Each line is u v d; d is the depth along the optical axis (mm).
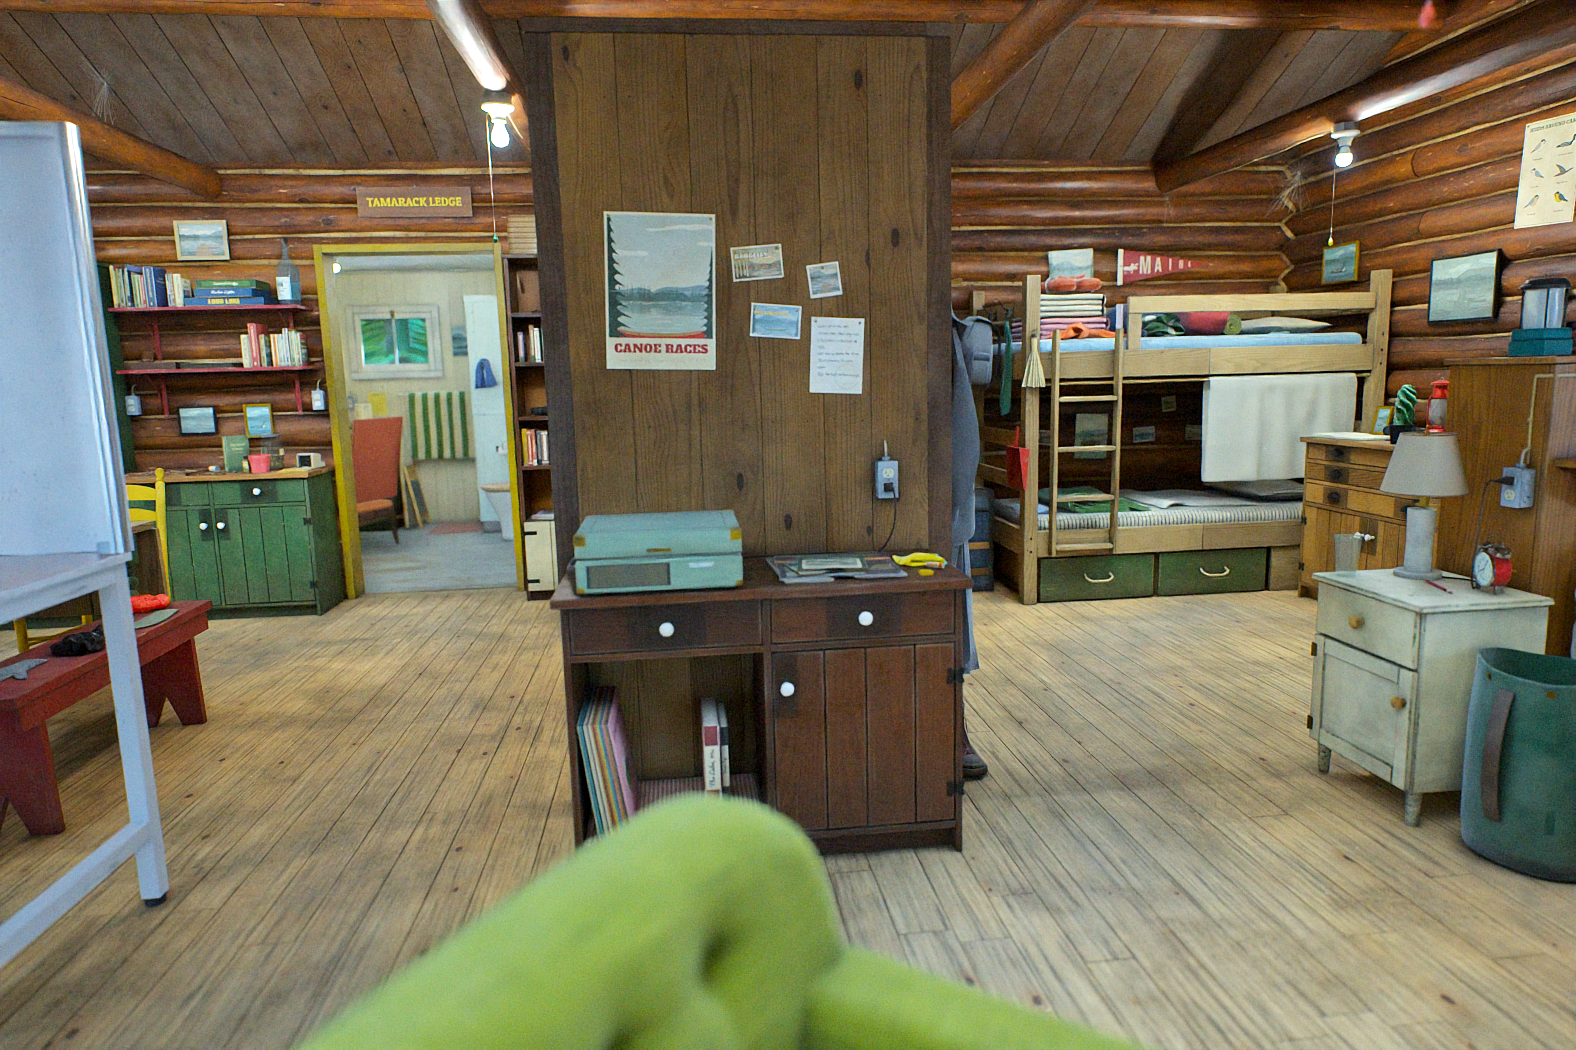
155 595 3953
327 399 5661
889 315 2795
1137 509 5491
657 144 2653
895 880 2456
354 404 8721
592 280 2687
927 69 2705
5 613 1928
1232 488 5862
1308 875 2428
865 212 2744
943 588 2450
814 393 2804
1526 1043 1816
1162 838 2637
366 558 7216
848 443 2837
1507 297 4613
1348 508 4854
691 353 2746
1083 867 2495
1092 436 6218
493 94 3575
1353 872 2436
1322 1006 1935
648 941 791
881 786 2539
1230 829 2677
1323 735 2965
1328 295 5205
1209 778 3009
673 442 2778
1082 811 2809
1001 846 2616
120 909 2417
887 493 2823
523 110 3912
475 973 693
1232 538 5346
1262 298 5166
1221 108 5597
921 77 2707
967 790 2970
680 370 2751
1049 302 5412
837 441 2832
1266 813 2766
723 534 2377
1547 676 2543
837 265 2756
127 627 2337
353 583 5828
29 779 2807
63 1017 2005
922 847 2622
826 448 2832
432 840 2737
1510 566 2609
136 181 5385
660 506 2801
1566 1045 1808
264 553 5363
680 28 2616
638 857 860
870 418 2833
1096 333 5233
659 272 2703
